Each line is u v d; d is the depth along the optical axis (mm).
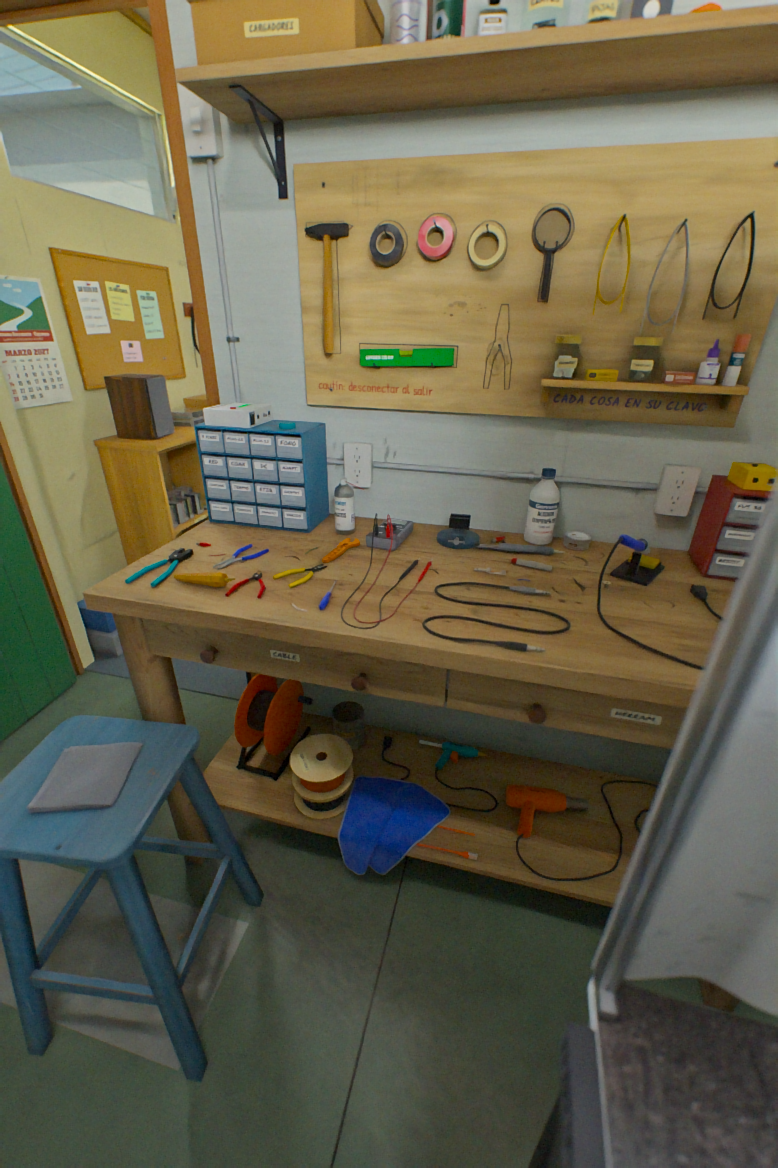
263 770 1472
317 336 1237
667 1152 448
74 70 2016
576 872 1227
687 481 1166
